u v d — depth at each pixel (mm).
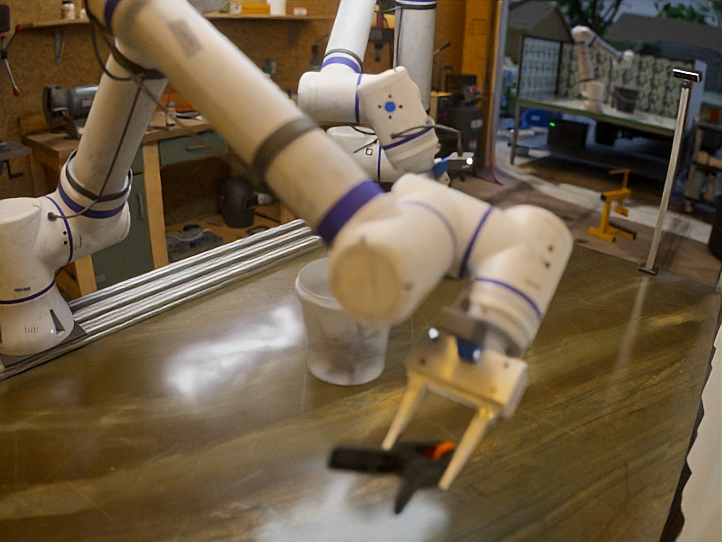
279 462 800
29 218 895
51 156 2163
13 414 820
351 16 1150
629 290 1420
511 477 784
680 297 1386
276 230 1642
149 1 581
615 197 3737
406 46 1436
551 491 753
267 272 1435
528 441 862
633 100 5359
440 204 615
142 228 2464
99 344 1060
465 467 806
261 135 555
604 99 6140
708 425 745
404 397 971
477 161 5590
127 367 996
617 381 1021
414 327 1207
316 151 554
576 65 6244
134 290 1277
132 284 1267
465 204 638
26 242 896
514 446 851
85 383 933
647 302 1353
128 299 1194
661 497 722
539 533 677
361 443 853
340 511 716
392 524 697
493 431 887
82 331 1036
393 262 497
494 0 5004
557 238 611
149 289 1244
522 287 575
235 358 1058
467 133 4943
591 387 1004
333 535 674
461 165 922
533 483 770
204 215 3413
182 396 932
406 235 524
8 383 897
